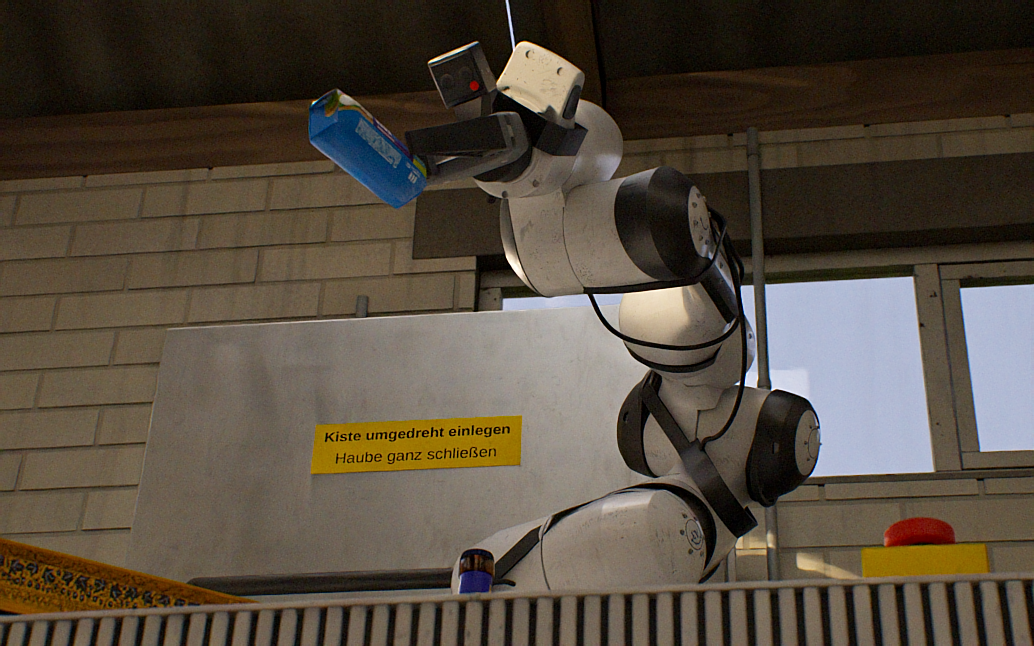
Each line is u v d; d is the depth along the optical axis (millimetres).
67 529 3188
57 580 1159
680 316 1791
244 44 3719
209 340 2425
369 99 3658
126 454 3256
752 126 3488
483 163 1511
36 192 3636
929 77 3497
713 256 1664
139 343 3390
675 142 3488
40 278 3509
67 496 3226
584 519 1672
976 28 3608
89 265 3511
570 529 1675
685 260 1615
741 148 3463
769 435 1906
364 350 2383
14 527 3205
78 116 3736
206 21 3743
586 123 1652
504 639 968
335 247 3458
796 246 3347
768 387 3124
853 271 3336
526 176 1586
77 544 3167
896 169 3377
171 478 2313
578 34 3272
